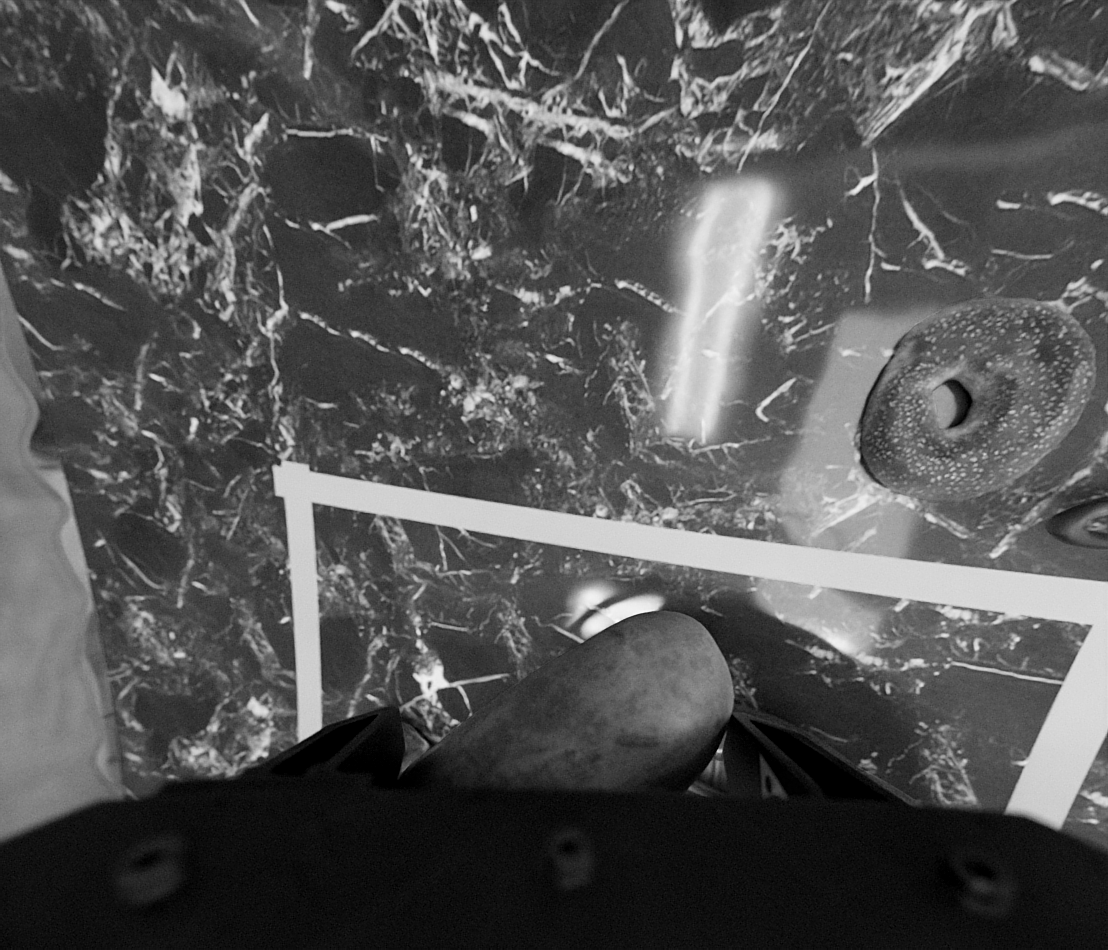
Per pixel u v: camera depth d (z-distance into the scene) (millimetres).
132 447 523
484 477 432
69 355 511
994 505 344
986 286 319
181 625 573
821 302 339
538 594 448
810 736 386
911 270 325
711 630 414
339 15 377
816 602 386
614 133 348
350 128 391
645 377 377
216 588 546
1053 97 298
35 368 525
